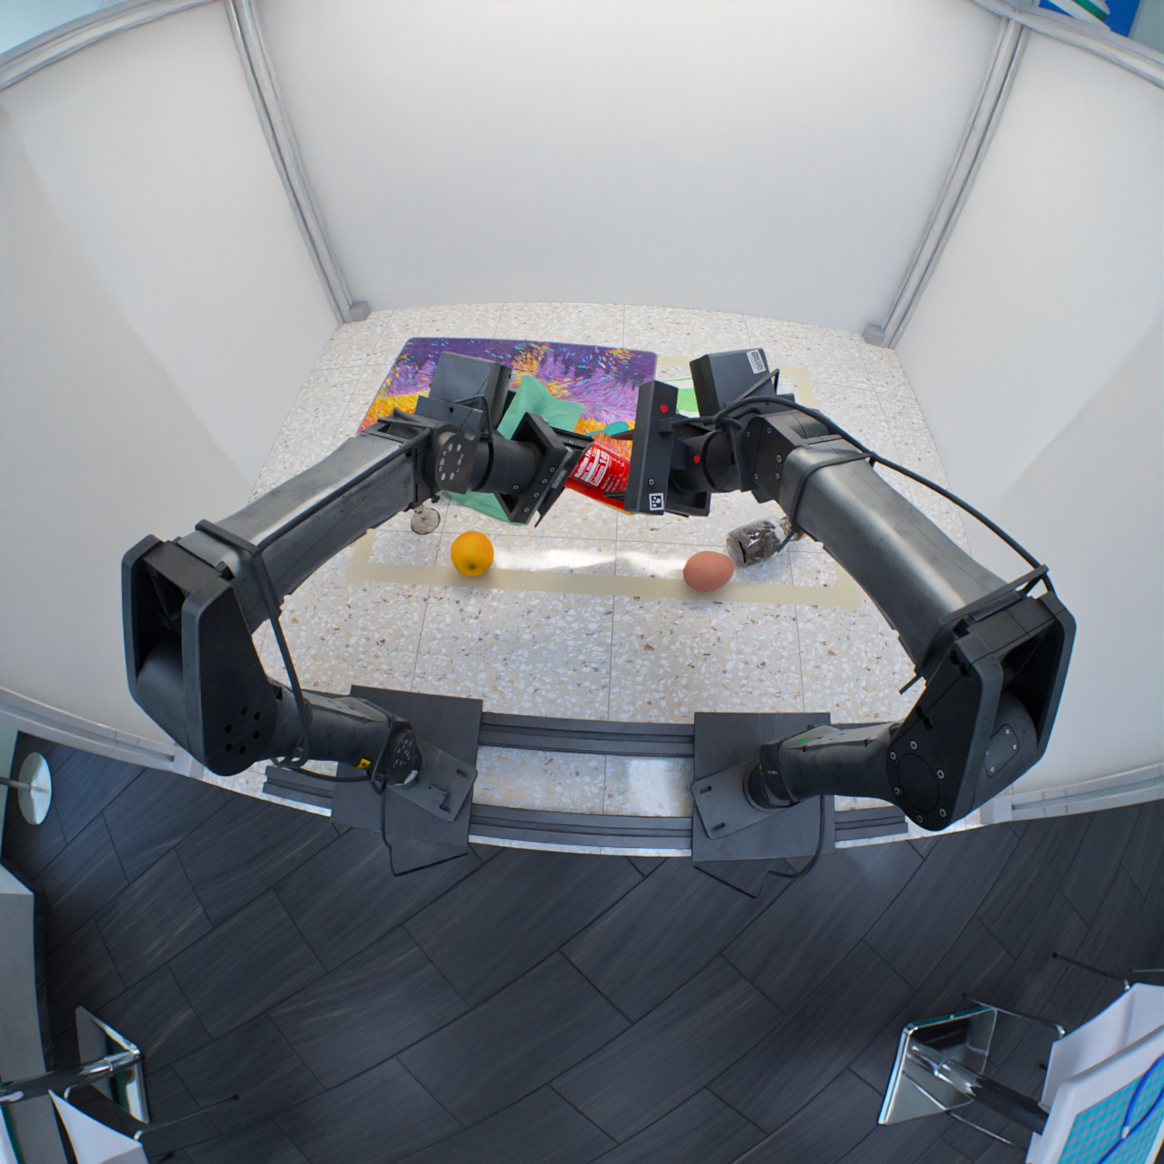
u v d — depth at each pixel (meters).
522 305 1.050
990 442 0.700
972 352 0.721
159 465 0.582
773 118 0.620
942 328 0.805
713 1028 0.989
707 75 0.566
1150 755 0.334
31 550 0.362
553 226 0.877
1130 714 0.380
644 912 1.150
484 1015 1.012
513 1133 0.832
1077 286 0.431
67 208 0.287
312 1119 0.785
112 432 0.478
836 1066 0.893
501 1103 0.881
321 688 0.672
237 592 0.227
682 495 0.529
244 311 0.712
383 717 0.451
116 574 0.512
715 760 0.589
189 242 0.527
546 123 0.673
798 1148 0.763
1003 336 0.626
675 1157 0.785
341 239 0.876
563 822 0.563
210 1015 0.907
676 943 1.108
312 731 0.336
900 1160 0.669
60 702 0.402
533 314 1.033
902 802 0.242
